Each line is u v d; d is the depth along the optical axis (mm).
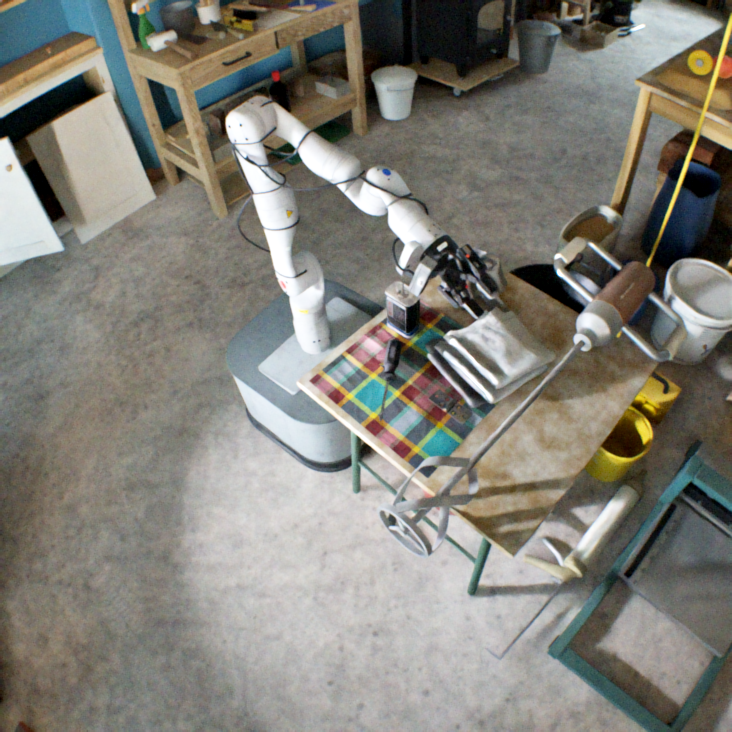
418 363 1218
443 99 3106
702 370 1857
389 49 3266
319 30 2269
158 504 1700
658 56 3543
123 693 1347
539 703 1282
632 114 2963
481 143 2786
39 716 1293
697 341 1747
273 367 1604
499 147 2757
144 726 1291
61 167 2278
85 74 2414
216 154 2331
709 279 1745
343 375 1212
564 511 1599
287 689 1353
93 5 1954
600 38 3544
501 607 1449
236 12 2163
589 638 1370
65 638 1441
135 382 1997
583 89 3159
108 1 1950
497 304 1290
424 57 3085
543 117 2940
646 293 1224
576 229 1974
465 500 920
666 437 1713
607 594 1437
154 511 1686
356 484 1632
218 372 1998
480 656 1374
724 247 2239
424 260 989
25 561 1591
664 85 1591
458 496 914
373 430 1126
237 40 2020
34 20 2087
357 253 2321
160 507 1693
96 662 1400
